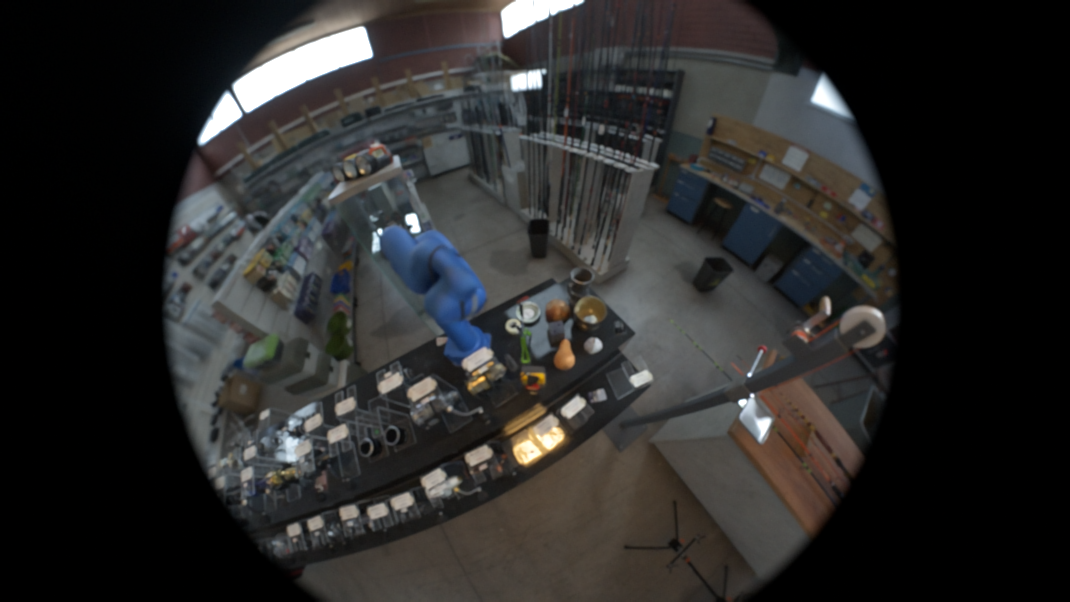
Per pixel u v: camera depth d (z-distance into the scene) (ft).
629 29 6.416
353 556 2.310
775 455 1.437
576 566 2.550
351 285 7.592
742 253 7.385
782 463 1.345
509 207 11.183
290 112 8.827
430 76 13.784
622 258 7.032
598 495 3.499
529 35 11.385
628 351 5.630
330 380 3.964
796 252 5.841
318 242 6.941
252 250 3.146
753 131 5.350
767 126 4.738
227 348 4.839
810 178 4.185
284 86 7.152
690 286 6.952
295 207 5.191
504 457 1.848
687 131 8.088
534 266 8.004
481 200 12.095
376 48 9.447
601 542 2.834
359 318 6.949
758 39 2.772
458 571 2.490
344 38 7.437
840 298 4.416
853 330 0.494
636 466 3.786
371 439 1.697
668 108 7.928
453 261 1.230
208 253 4.412
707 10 3.286
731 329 5.657
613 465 3.877
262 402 4.526
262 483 0.903
